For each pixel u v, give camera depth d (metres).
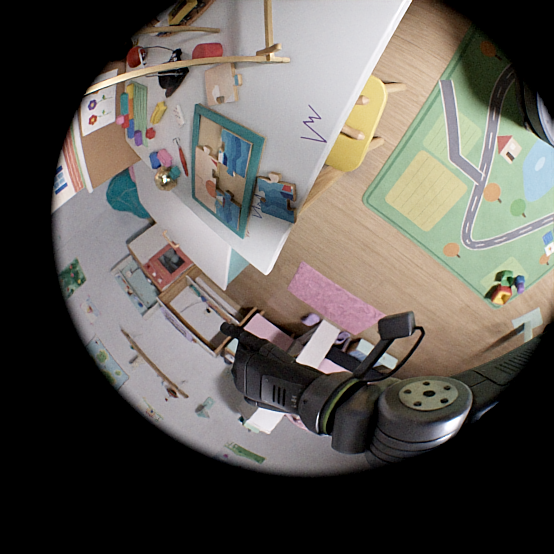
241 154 0.362
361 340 1.560
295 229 1.302
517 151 0.537
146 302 1.988
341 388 0.136
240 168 0.380
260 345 0.197
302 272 1.472
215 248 0.891
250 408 1.239
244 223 0.460
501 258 0.758
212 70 0.299
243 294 2.199
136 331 1.748
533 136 0.466
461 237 0.831
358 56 0.210
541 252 0.618
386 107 0.734
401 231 0.973
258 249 0.504
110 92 0.447
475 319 0.987
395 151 0.807
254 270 1.795
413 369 1.544
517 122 0.486
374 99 0.466
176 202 0.881
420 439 0.071
